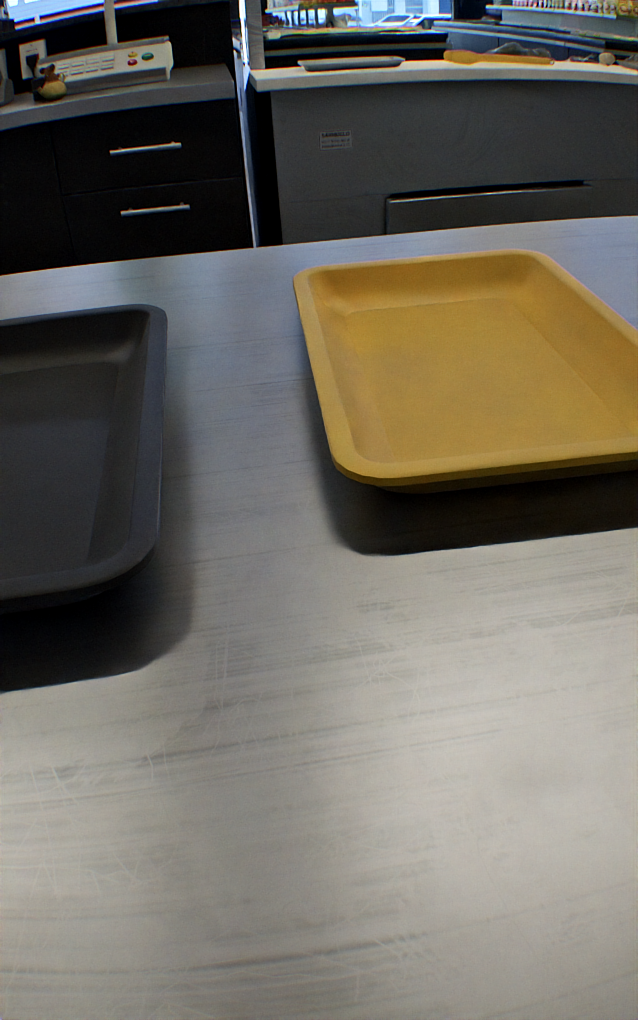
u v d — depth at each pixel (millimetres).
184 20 2132
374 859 146
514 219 1994
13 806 158
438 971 126
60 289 449
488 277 395
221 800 159
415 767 163
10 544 231
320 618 203
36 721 178
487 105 1851
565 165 1969
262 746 170
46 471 267
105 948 130
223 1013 120
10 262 1805
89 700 183
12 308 426
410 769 163
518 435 271
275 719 176
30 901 138
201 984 125
